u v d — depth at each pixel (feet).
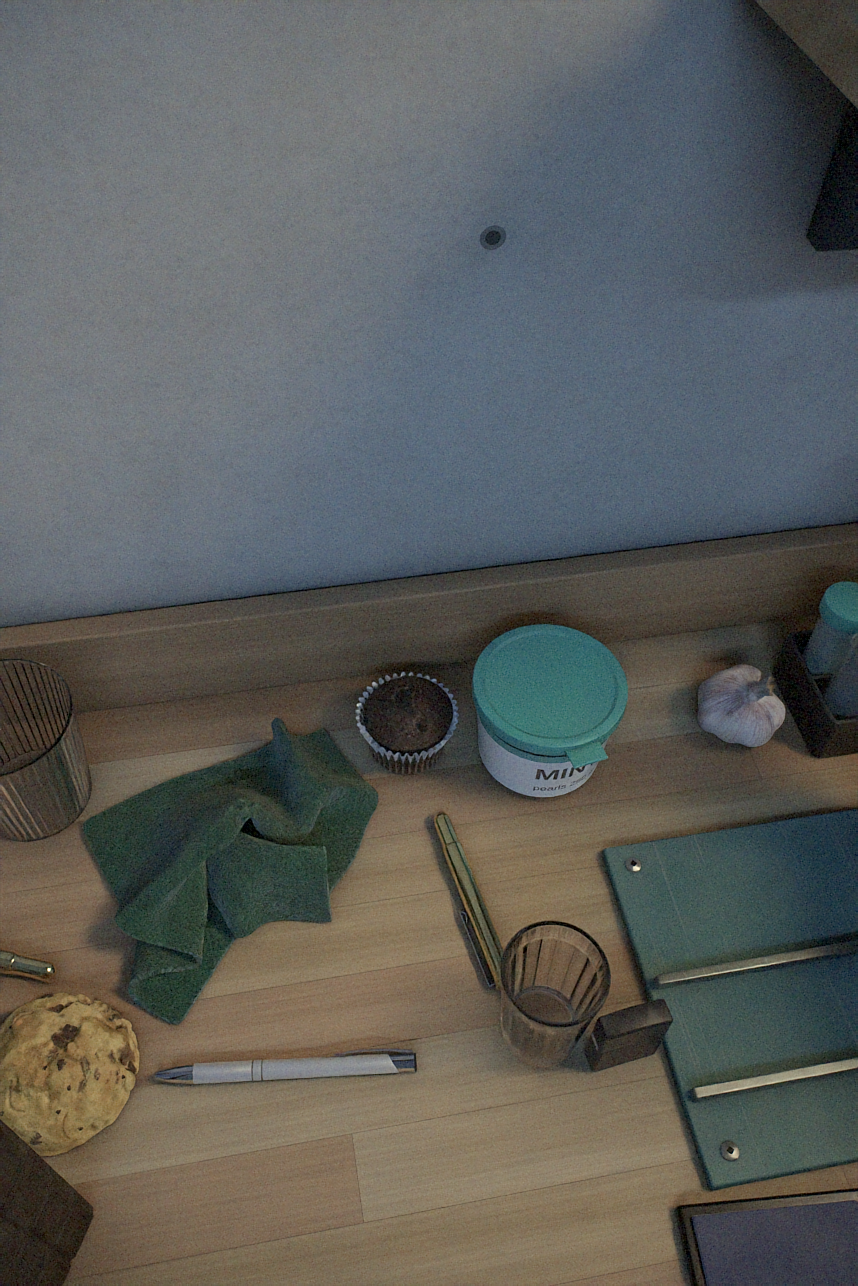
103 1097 1.842
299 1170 1.828
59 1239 1.640
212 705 2.442
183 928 2.035
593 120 1.637
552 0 1.493
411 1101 1.901
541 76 1.572
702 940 2.071
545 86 1.584
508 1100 1.904
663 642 2.573
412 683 2.307
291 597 2.308
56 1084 1.818
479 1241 1.763
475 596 2.349
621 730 2.410
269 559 2.252
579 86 1.593
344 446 2.050
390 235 1.726
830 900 2.126
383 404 1.988
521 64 1.554
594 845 2.226
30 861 2.190
